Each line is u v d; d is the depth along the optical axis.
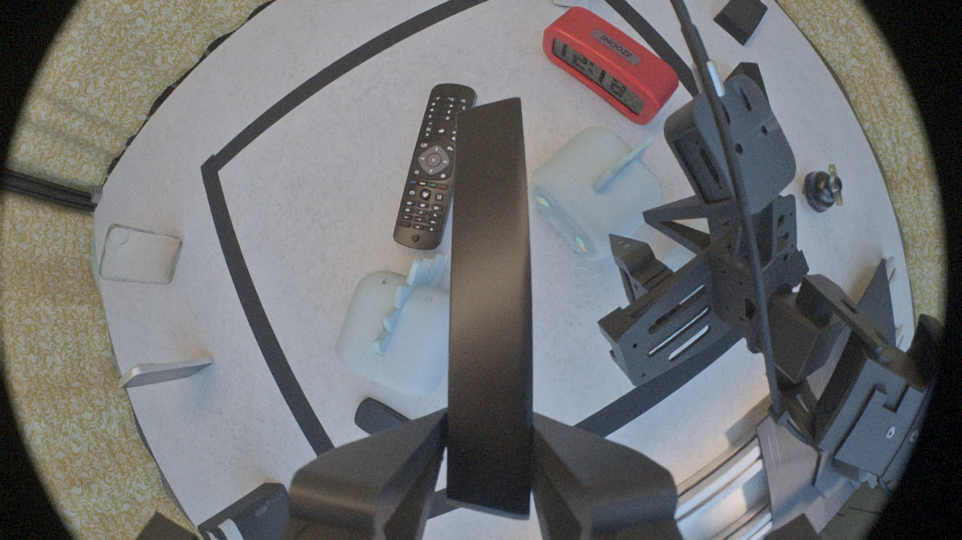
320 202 0.410
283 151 0.422
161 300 0.436
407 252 0.394
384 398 0.386
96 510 0.213
